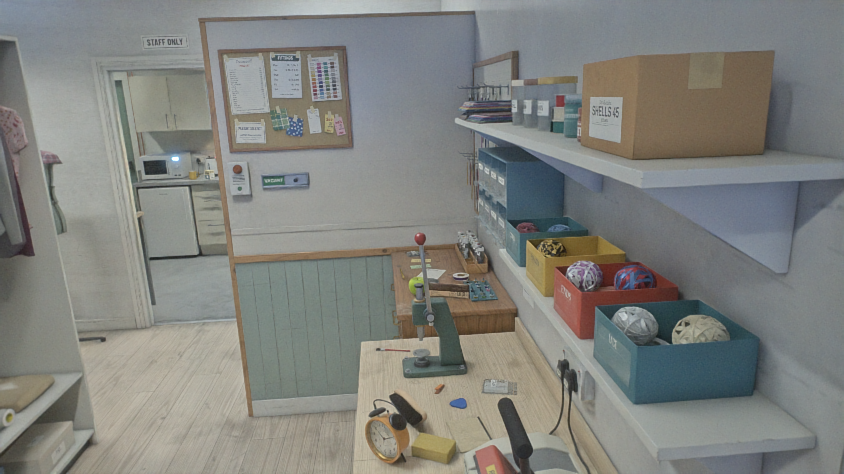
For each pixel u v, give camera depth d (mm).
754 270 783
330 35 2792
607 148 754
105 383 3723
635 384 754
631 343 755
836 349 646
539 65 1757
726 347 750
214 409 3361
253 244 3021
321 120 2882
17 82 2589
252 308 3105
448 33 2834
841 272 633
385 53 2834
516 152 1790
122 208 4364
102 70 4119
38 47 4054
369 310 3162
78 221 4378
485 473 844
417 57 2850
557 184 1572
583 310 950
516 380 1841
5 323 2861
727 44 816
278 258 3036
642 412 742
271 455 2907
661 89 655
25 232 2558
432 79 2883
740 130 671
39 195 2720
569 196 1541
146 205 6430
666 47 987
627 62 677
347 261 3081
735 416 726
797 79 684
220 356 4055
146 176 6563
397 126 2927
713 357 752
